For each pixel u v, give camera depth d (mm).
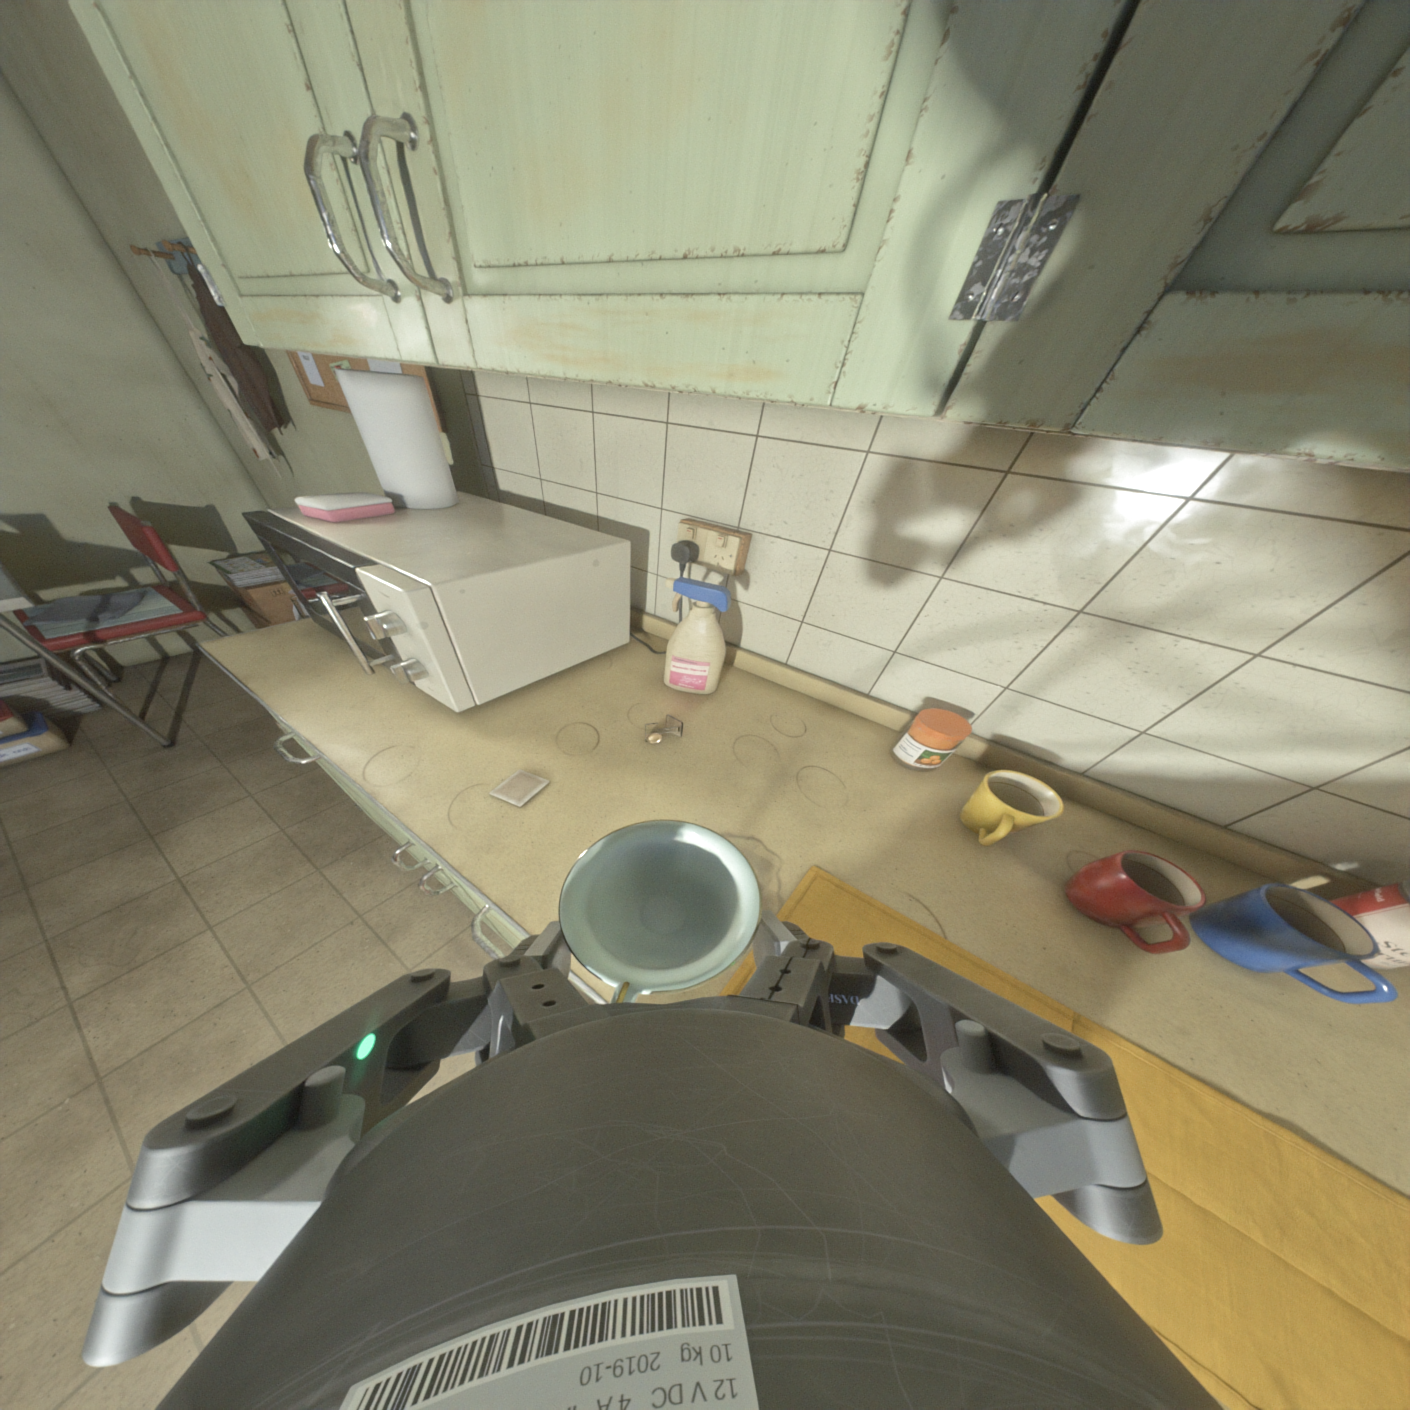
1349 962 404
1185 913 427
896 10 177
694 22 209
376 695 711
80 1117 831
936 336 224
